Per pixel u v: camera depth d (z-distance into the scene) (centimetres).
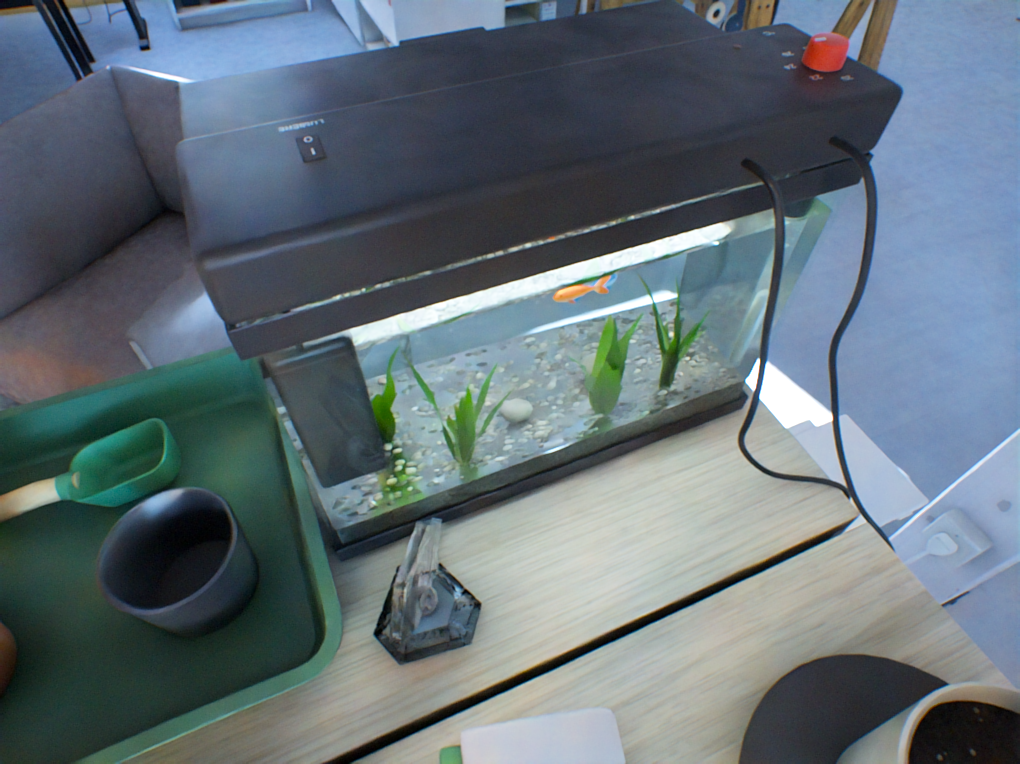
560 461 59.6
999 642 129.2
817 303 194.2
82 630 51.2
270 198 31.3
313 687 48.7
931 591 116.2
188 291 92.8
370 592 53.6
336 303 33.4
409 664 49.9
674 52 42.2
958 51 309.9
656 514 58.3
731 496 59.5
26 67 298.5
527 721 29.8
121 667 49.3
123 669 49.2
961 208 226.2
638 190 36.1
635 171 34.9
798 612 52.5
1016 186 234.9
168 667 49.3
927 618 52.1
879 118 40.0
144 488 56.6
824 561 55.3
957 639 51.1
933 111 271.9
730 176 38.4
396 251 32.4
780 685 46.6
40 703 47.7
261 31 326.8
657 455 62.5
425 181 32.2
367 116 36.5
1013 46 312.5
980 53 308.1
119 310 121.6
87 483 57.4
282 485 59.8
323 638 50.3
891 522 146.4
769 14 215.2
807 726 44.9
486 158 33.6
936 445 160.3
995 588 136.4
